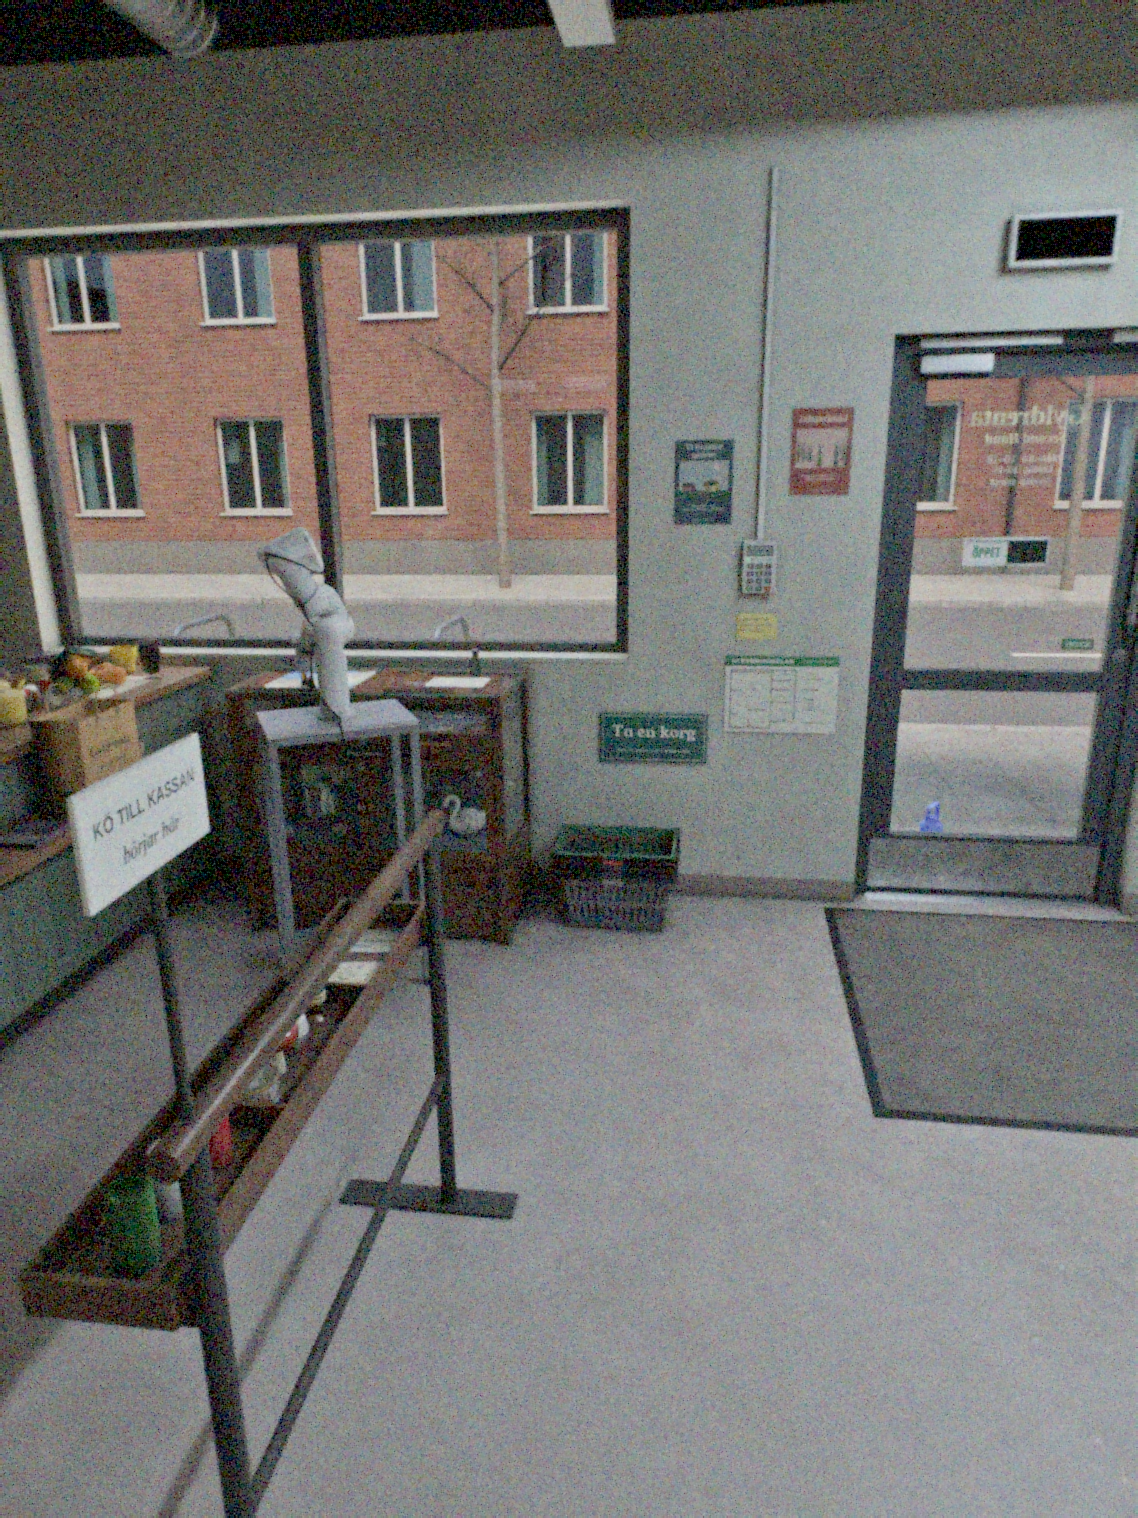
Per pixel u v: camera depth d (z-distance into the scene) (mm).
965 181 3301
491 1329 2072
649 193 3443
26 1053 3082
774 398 3567
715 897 4110
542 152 3456
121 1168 1423
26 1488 1767
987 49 3193
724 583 3771
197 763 1163
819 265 3430
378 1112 2773
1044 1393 1916
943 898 4059
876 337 3466
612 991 3389
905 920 3867
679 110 3362
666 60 3327
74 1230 1320
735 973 3497
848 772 3903
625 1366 1983
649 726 3958
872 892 4124
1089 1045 3030
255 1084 1661
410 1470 1786
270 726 3138
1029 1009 3232
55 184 3719
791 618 3771
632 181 3441
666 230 3467
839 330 3476
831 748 3886
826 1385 1937
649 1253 2265
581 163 3448
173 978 1119
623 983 3440
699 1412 1886
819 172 3353
